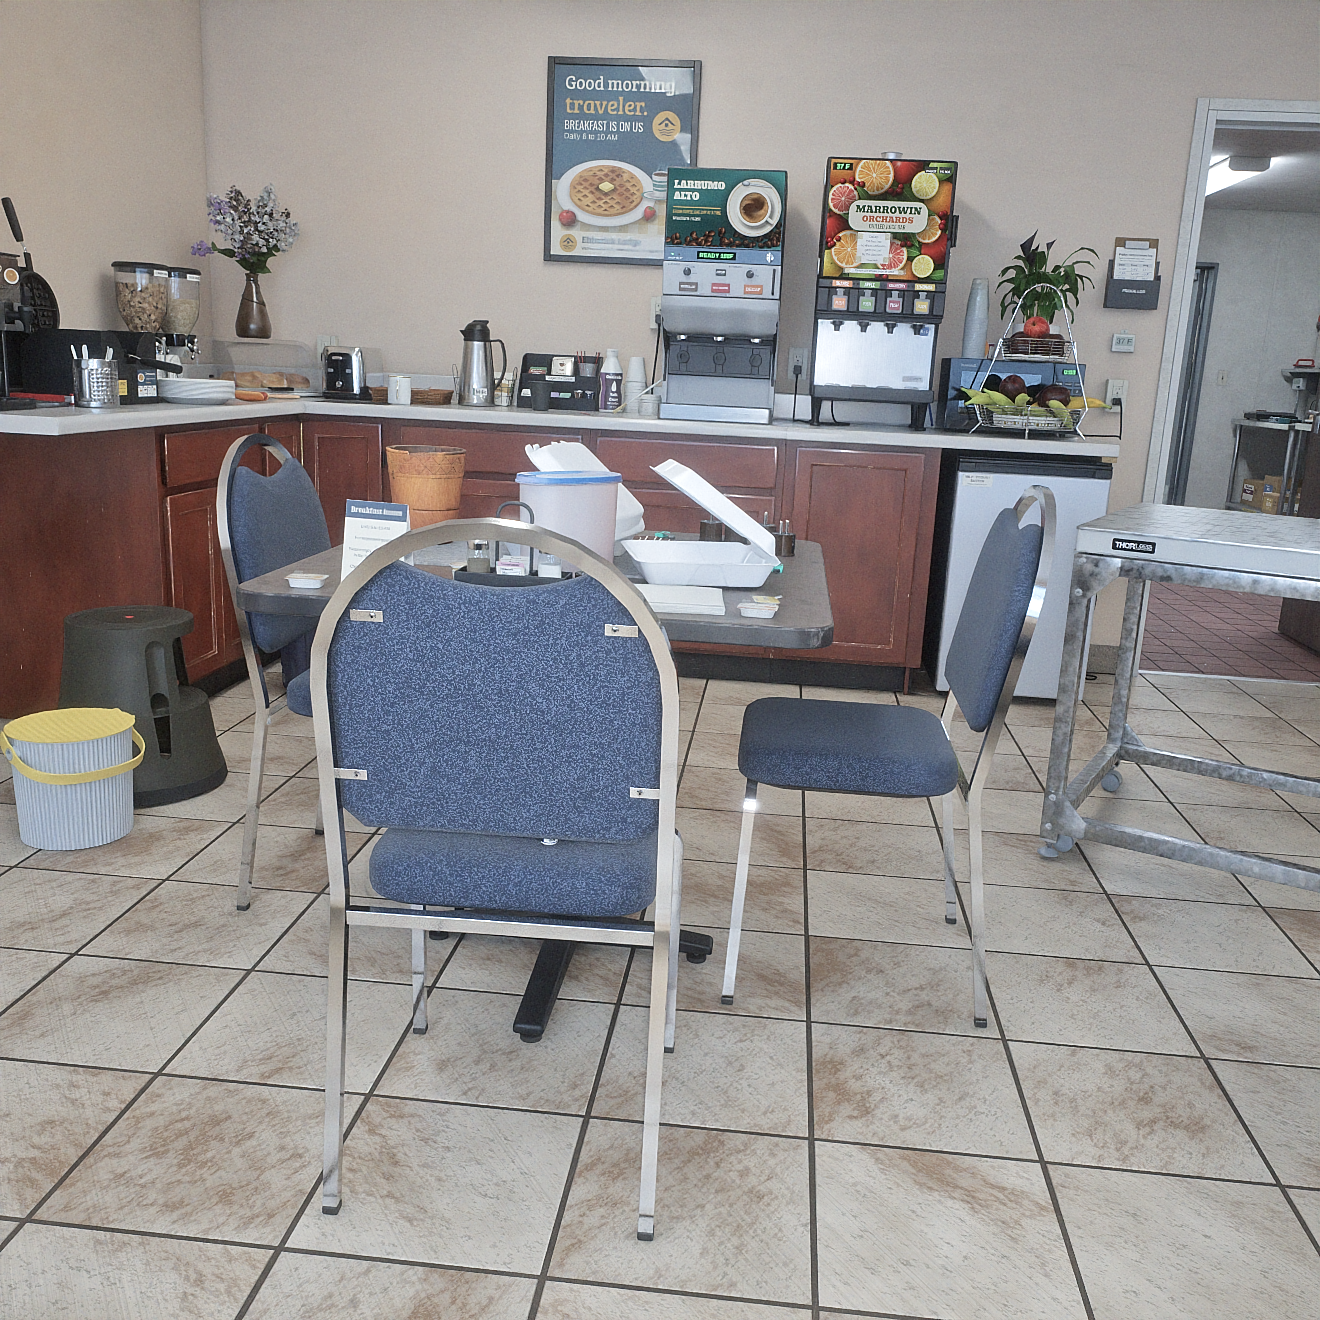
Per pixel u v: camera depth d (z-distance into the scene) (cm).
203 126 461.1
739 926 212.5
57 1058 190.4
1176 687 461.8
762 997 219.4
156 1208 158.7
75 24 377.1
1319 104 424.1
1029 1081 197.2
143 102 418.6
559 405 456.1
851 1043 205.7
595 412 447.1
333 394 446.6
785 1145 177.9
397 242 465.3
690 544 213.2
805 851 287.4
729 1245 157.1
